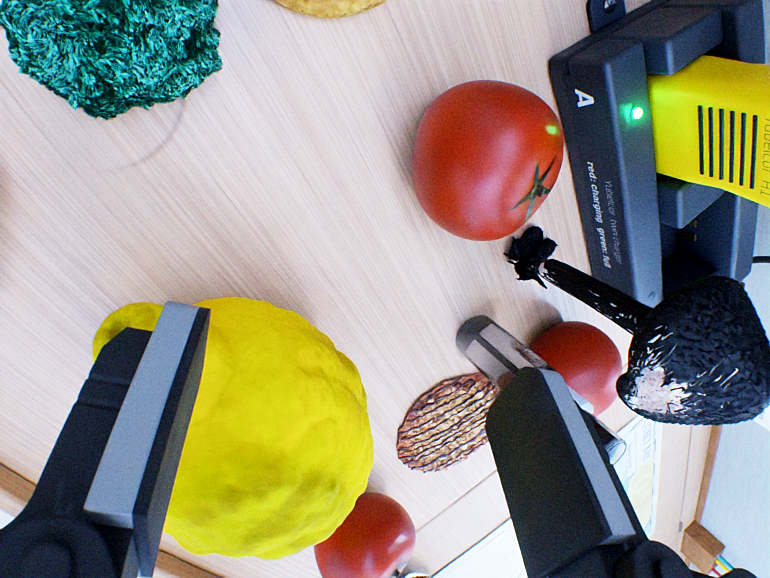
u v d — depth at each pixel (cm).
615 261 25.8
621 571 6.1
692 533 80.0
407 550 25.6
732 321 13.8
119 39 11.0
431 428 28.2
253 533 12.6
